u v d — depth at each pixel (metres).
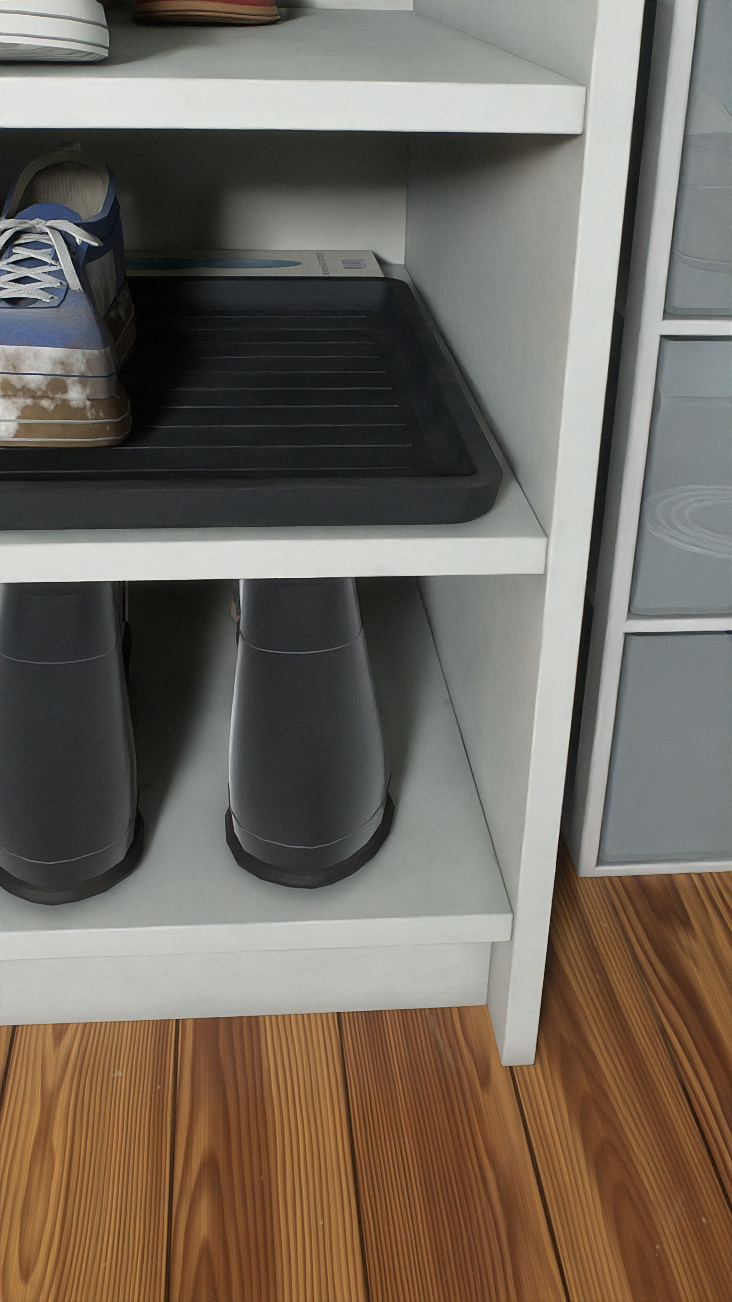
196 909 0.694
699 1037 0.762
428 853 0.741
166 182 1.044
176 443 0.684
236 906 0.697
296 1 0.995
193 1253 0.629
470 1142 0.692
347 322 0.906
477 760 0.797
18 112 0.505
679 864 0.891
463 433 0.656
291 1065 0.736
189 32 0.732
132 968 0.746
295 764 0.709
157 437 0.695
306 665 0.743
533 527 0.613
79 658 0.734
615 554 0.786
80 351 0.635
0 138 1.019
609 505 0.795
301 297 0.937
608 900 0.869
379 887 0.713
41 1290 0.609
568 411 0.573
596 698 0.833
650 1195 0.664
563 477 0.586
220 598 1.013
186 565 0.593
